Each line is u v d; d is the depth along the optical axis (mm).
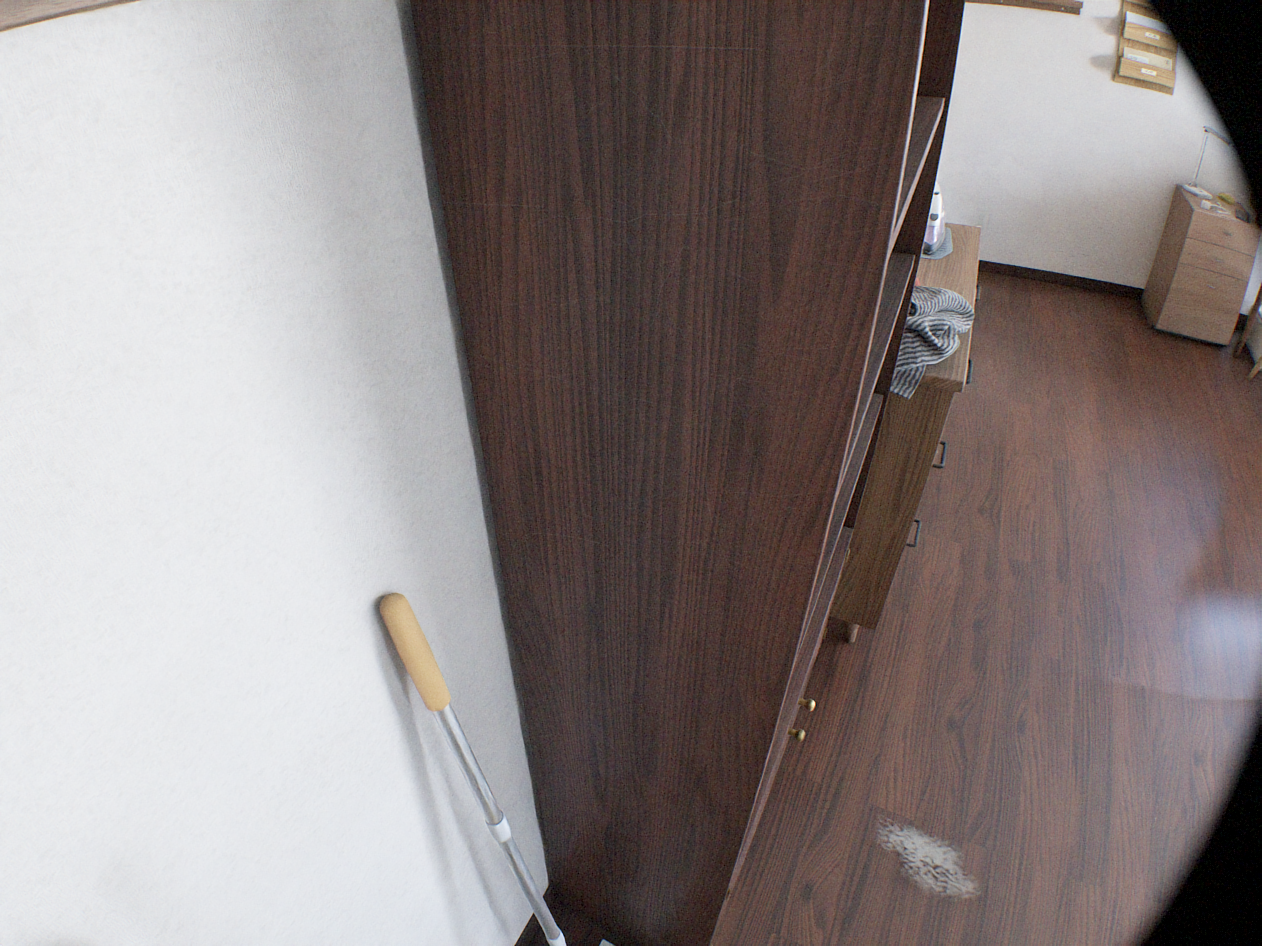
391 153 449
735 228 386
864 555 1469
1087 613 1641
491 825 726
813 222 361
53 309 294
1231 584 1620
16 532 303
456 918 899
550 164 424
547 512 622
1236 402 2258
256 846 507
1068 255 3058
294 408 435
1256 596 1566
